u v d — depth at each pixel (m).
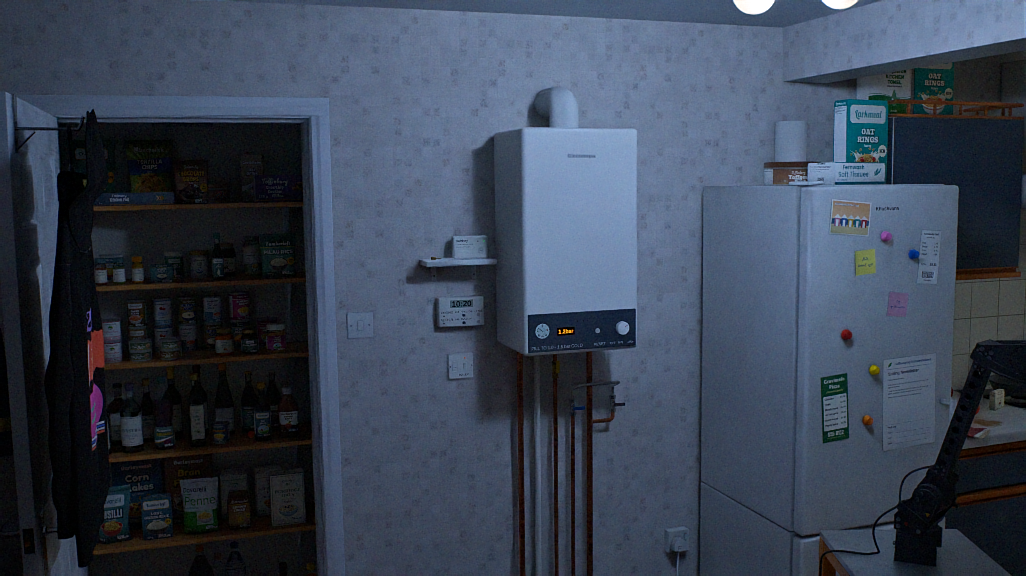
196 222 3.832
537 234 2.926
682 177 3.401
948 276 2.980
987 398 3.784
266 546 4.051
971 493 3.236
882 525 3.005
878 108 3.193
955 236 2.974
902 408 2.970
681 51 3.352
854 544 2.188
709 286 3.363
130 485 3.645
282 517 3.800
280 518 3.798
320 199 2.986
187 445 3.699
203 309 3.793
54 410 1.956
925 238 2.934
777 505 3.014
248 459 3.991
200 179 3.577
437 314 3.139
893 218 2.889
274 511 3.787
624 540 3.469
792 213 2.869
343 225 3.031
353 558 3.147
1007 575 1.990
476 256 3.116
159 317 3.722
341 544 3.113
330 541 3.106
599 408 3.384
